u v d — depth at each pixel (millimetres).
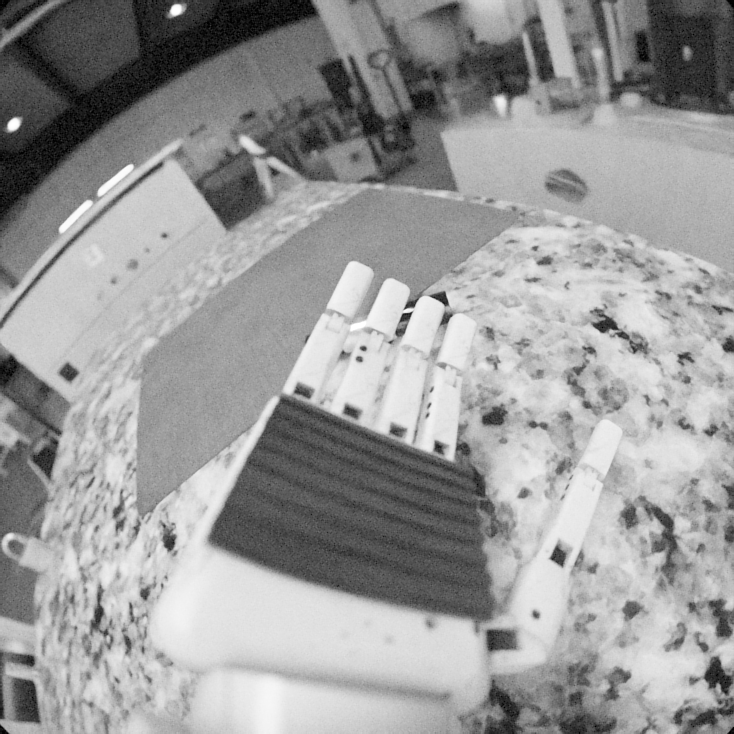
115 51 4340
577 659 101
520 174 749
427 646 56
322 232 535
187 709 137
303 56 7846
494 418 208
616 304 217
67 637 203
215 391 358
